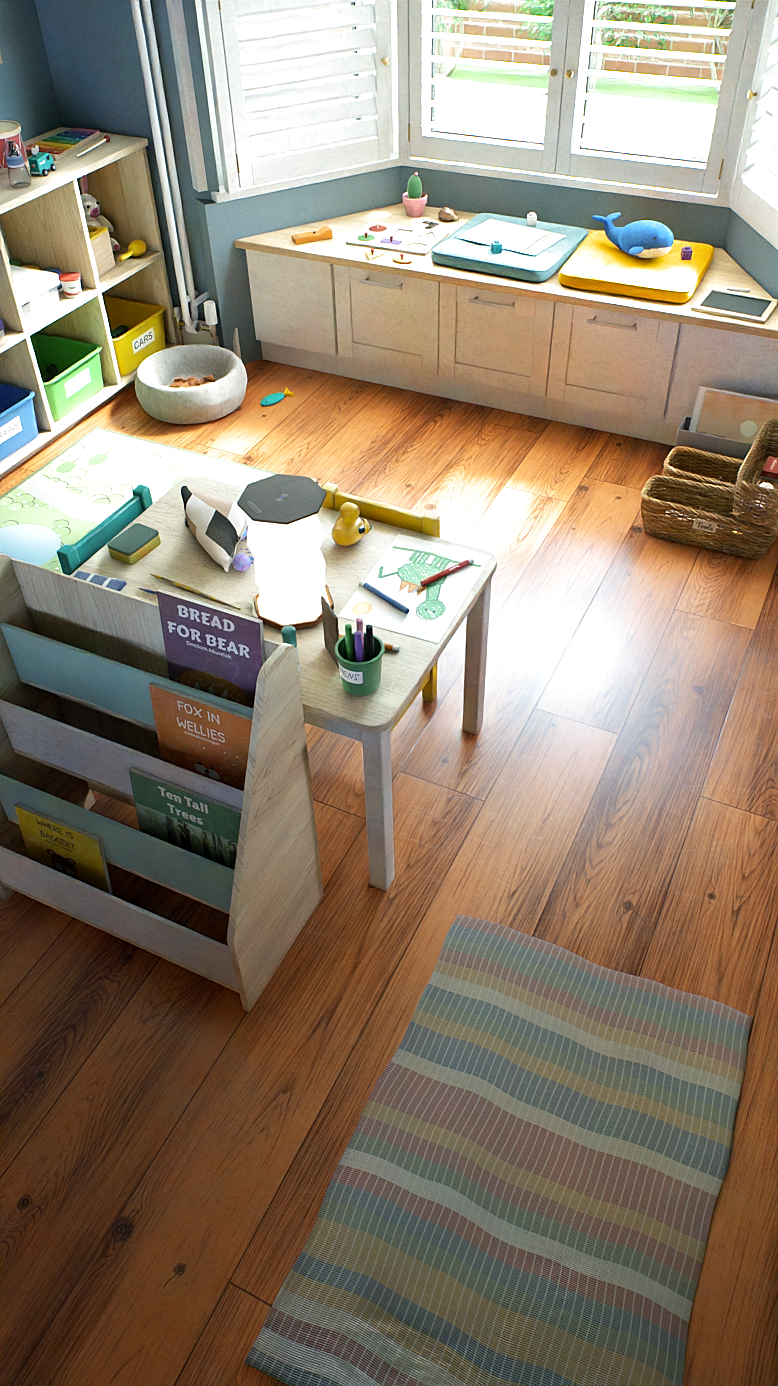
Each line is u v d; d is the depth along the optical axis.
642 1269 1.549
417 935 1.993
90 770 1.863
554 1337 1.484
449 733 2.395
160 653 1.771
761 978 1.910
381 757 1.790
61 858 1.951
